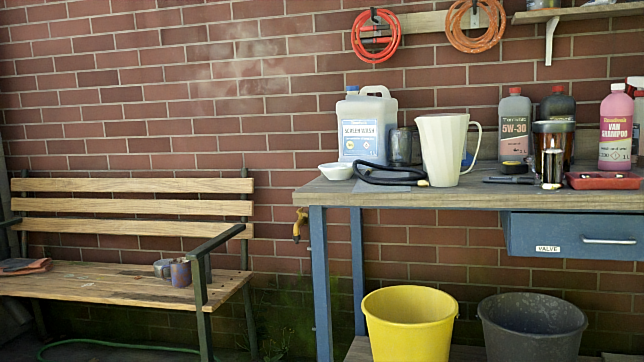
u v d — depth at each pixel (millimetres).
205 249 1747
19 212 2523
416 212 1961
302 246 2123
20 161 2462
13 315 2423
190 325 2359
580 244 1285
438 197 1314
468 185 1393
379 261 2040
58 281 2056
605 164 1498
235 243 2211
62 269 2201
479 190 1322
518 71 1767
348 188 1439
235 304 2268
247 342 2258
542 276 1872
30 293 1954
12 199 2393
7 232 2501
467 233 1921
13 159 2472
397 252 2012
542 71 1746
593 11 1497
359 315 2030
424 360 1601
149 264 2360
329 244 2087
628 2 1555
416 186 1417
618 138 1465
